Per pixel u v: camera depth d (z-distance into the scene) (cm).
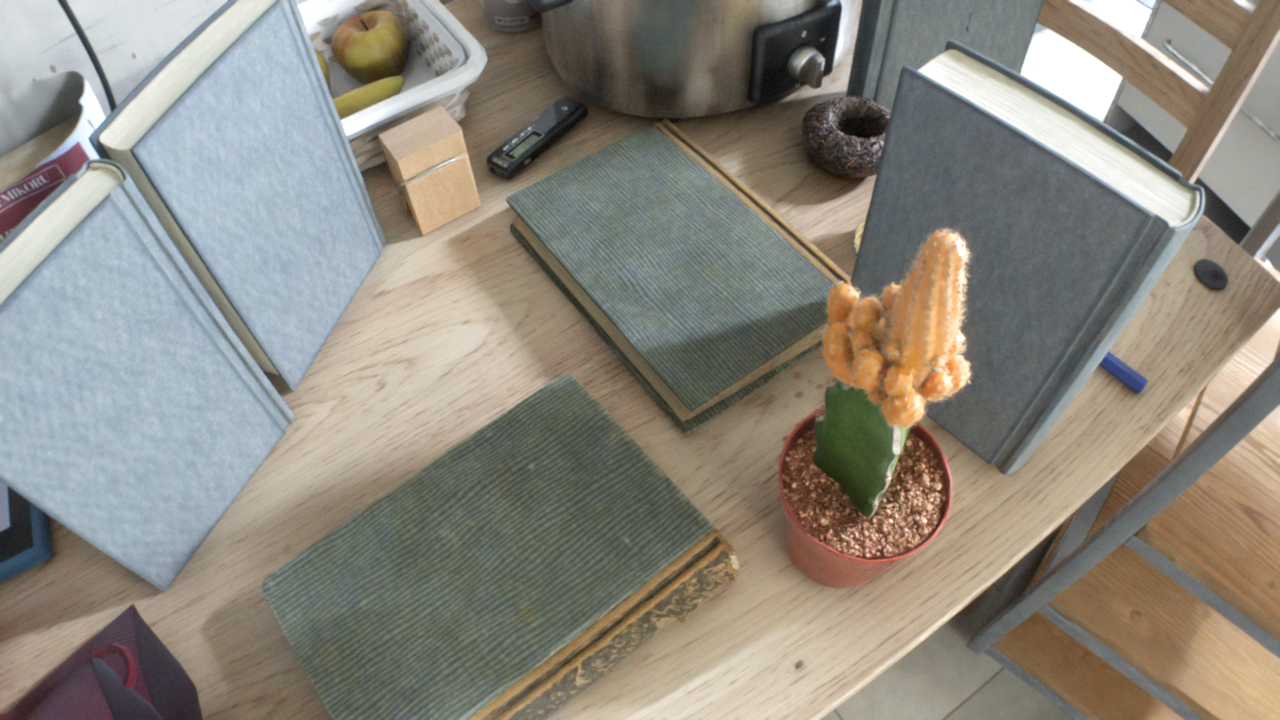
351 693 38.5
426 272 58.1
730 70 60.9
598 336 54.3
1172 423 101.6
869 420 33.6
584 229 55.7
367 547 43.0
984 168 34.8
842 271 52.9
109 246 33.3
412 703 38.2
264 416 48.2
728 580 44.5
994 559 44.3
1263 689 79.6
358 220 55.1
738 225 55.4
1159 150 156.6
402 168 54.5
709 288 52.4
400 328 55.3
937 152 36.4
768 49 59.4
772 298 51.7
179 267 37.9
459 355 53.8
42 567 45.4
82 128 48.2
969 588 43.4
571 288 55.9
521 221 59.2
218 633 43.2
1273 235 134.2
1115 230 31.1
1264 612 64.1
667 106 63.3
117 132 35.8
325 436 50.6
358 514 44.2
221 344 42.9
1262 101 116.8
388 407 51.7
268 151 43.9
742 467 48.4
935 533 36.9
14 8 56.0
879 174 40.4
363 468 49.2
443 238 60.0
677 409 50.1
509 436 46.7
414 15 69.5
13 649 42.2
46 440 33.3
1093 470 47.1
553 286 56.8
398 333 55.1
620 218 56.2
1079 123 33.0
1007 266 37.3
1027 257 35.9
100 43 63.3
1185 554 68.0
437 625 40.5
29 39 58.7
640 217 56.2
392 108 58.9
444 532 43.5
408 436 50.4
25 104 53.0
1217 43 120.8
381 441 50.3
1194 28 124.1
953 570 44.1
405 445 50.1
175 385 40.3
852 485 37.7
